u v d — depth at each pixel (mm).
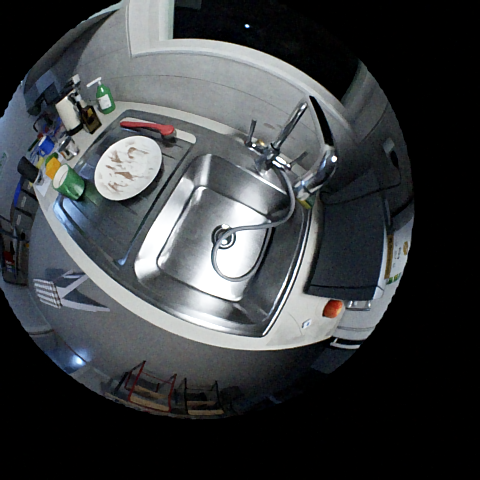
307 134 288
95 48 144
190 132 406
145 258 333
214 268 429
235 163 375
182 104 419
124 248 289
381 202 88
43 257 876
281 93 233
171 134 372
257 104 305
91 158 367
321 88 179
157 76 322
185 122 419
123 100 474
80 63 201
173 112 444
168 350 767
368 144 127
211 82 299
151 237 322
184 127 412
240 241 477
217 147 390
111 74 319
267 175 371
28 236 888
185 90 357
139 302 245
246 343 213
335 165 75
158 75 318
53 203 298
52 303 307
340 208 259
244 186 431
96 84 376
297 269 284
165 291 286
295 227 356
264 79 222
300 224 337
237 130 428
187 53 224
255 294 361
